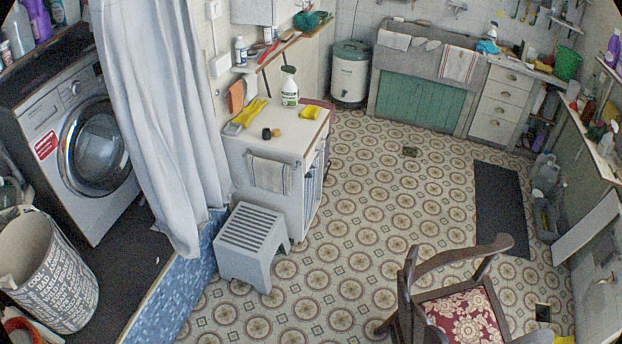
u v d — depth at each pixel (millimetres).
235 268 1624
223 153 1527
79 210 1179
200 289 1658
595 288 1358
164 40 901
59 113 963
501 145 2727
